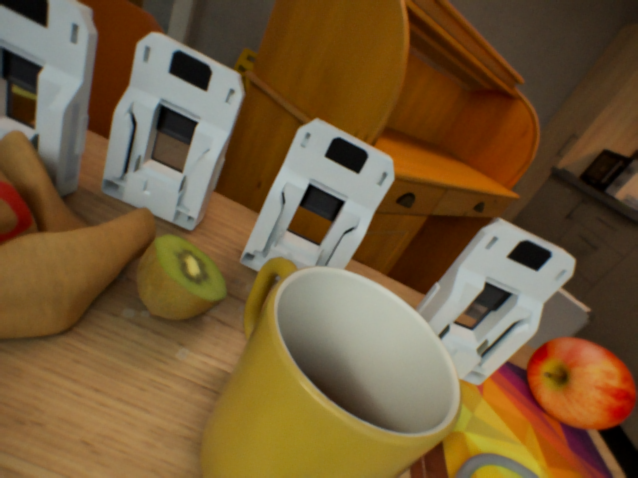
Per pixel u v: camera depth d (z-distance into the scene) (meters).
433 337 0.159
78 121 0.244
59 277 0.169
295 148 0.263
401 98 1.281
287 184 0.271
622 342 1.713
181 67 0.256
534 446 0.275
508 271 0.263
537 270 0.263
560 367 0.306
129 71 0.682
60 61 0.226
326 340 0.192
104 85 0.694
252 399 0.124
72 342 0.183
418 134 1.491
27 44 0.224
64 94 0.228
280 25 0.898
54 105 0.226
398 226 0.966
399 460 0.111
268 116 0.955
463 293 0.267
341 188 0.273
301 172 0.271
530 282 0.268
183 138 0.285
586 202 2.340
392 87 0.682
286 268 0.178
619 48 2.748
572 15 2.855
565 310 1.634
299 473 0.117
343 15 0.757
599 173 2.592
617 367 0.284
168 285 0.190
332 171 0.268
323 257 0.297
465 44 1.080
